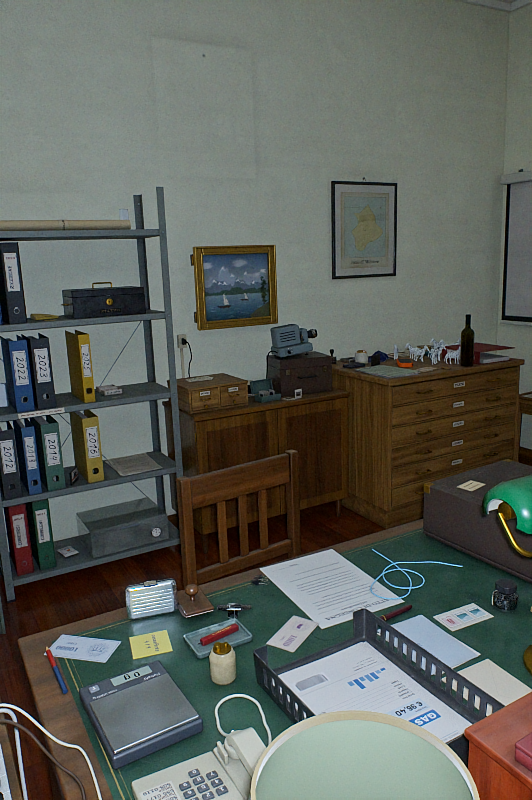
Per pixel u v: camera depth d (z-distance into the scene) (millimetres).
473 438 3707
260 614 1344
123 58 3083
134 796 877
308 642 1239
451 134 4169
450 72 4077
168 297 3022
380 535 1703
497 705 962
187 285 3449
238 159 3468
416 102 3986
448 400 3552
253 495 3340
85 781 921
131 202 3224
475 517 1526
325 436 3506
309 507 3889
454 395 3572
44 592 2982
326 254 3852
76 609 2823
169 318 3043
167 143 3261
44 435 2866
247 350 3699
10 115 2886
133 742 948
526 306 4398
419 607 1347
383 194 3962
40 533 2954
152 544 3224
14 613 2808
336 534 3494
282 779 578
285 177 3627
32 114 2930
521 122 4279
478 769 757
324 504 3927
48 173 3008
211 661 1120
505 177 4366
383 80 3838
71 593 2964
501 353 4702
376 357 3769
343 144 3778
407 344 3958
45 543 2975
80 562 3055
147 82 3159
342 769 604
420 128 4036
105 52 3038
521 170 4319
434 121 4082
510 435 3865
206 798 833
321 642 1237
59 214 3064
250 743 892
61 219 3073
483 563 1526
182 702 1032
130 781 918
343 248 3891
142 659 1204
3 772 947
